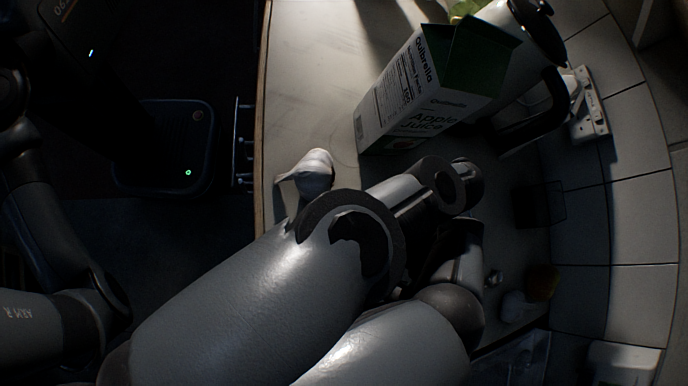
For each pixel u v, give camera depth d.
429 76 0.184
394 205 0.056
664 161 0.189
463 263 0.059
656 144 0.202
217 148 1.000
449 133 0.397
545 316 0.443
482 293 0.052
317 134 0.340
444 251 0.066
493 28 0.140
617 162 0.288
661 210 0.199
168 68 1.128
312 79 0.350
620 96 0.258
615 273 0.285
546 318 0.439
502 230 0.408
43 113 0.320
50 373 0.643
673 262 0.166
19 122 0.129
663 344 0.144
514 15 0.201
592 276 0.335
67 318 0.104
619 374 0.182
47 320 0.079
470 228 0.080
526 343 0.434
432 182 0.064
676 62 0.123
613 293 0.282
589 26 0.276
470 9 0.357
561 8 0.323
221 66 1.212
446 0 0.400
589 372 0.232
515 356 0.421
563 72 0.374
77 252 0.195
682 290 0.139
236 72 1.230
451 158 0.396
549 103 0.428
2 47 0.082
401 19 0.422
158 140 0.853
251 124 1.216
